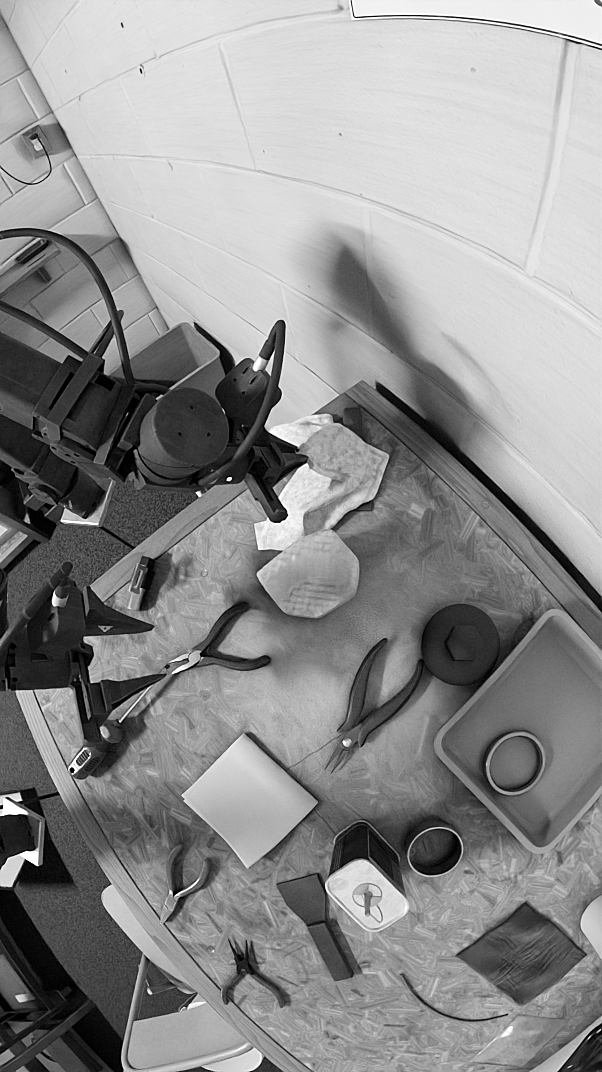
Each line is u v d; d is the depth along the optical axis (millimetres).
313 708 410
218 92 297
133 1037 369
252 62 226
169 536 519
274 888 339
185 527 519
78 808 406
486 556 431
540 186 168
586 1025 152
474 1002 227
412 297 375
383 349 498
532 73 99
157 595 492
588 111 97
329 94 220
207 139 399
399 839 339
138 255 1218
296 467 444
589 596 420
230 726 418
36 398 258
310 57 189
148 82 345
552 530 424
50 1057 539
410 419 515
